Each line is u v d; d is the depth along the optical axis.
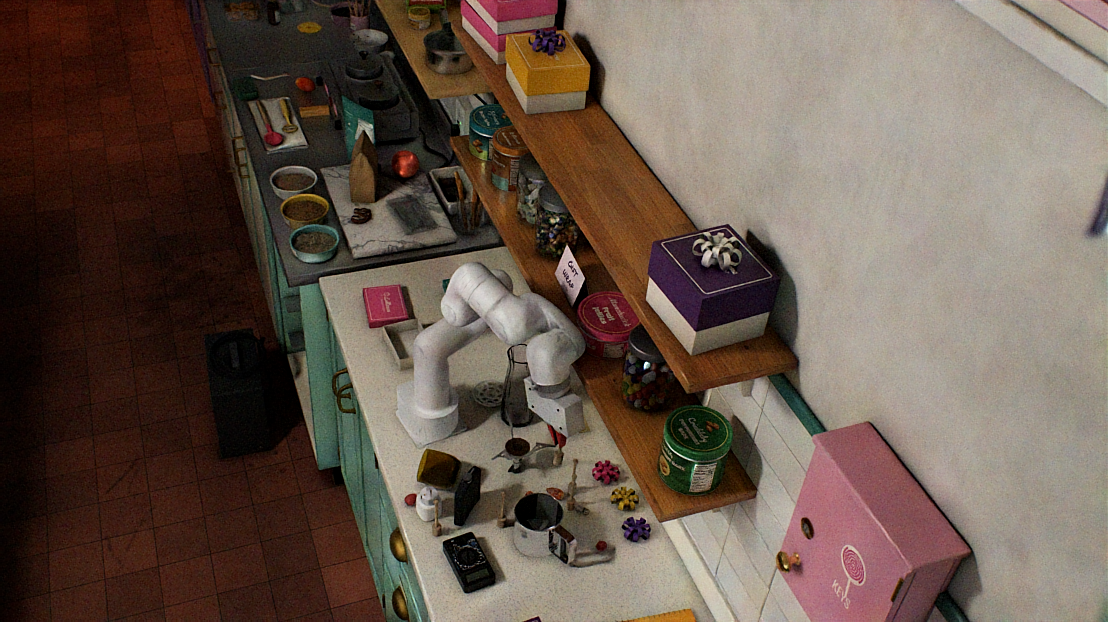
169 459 3.587
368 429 2.556
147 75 5.469
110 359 3.920
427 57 2.827
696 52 1.883
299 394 3.686
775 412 1.835
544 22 2.408
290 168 3.263
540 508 2.341
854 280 1.563
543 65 2.222
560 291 2.339
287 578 3.269
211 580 3.244
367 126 3.291
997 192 1.262
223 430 3.521
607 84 2.272
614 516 2.392
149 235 4.484
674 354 1.732
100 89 5.334
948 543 1.424
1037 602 1.324
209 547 3.334
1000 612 1.392
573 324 2.136
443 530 2.329
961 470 1.414
